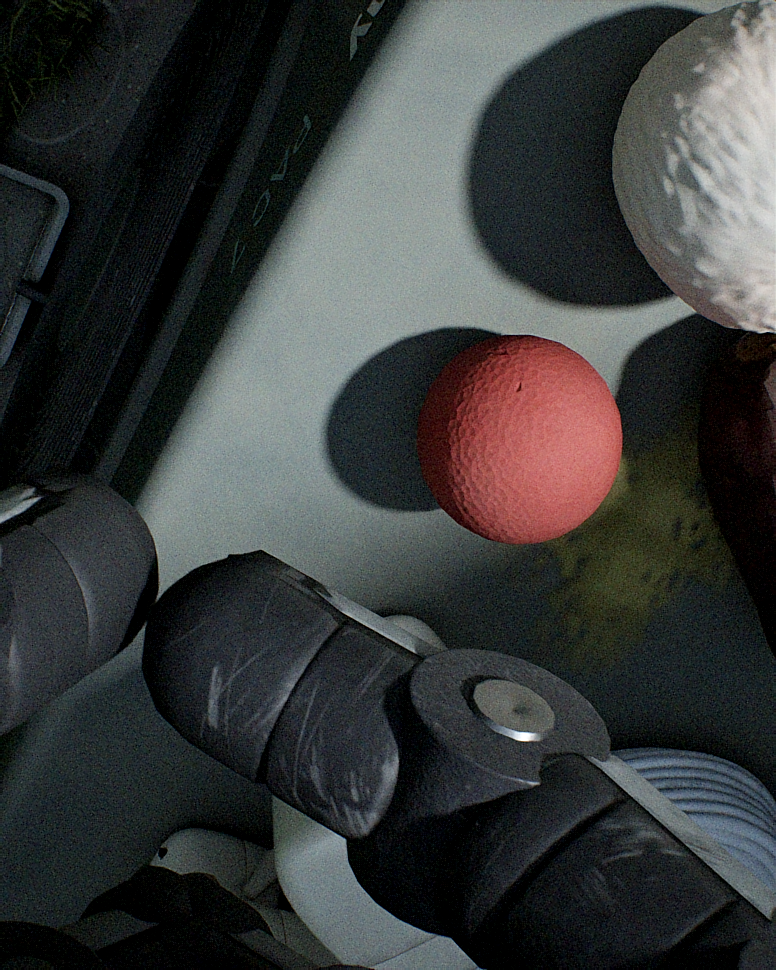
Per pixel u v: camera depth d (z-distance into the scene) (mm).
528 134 426
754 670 553
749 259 362
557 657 531
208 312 508
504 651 525
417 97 414
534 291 453
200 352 464
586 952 83
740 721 566
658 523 506
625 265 454
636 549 510
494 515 420
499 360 418
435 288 447
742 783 549
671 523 507
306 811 101
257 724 99
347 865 394
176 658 101
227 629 100
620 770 96
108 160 1115
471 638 519
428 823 94
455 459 416
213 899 123
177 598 104
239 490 472
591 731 99
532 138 427
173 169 622
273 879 523
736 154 350
